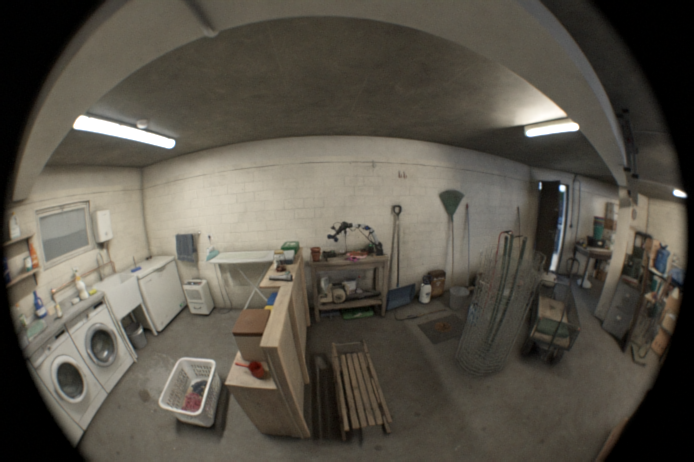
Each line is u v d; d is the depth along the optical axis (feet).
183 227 7.239
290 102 4.087
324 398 4.130
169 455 1.177
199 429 2.356
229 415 3.107
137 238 6.209
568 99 0.933
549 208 7.732
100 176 3.485
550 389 2.349
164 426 1.898
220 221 7.474
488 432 2.211
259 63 2.296
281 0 0.627
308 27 1.627
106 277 3.933
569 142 3.368
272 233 7.897
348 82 3.316
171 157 6.304
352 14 0.849
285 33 1.684
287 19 1.404
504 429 2.070
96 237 3.429
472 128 5.287
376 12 0.813
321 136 7.328
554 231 7.135
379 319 7.765
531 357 3.883
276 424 2.754
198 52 1.497
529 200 9.426
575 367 2.364
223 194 7.263
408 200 8.345
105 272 3.912
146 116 2.486
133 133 2.591
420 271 9.171
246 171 7.217
